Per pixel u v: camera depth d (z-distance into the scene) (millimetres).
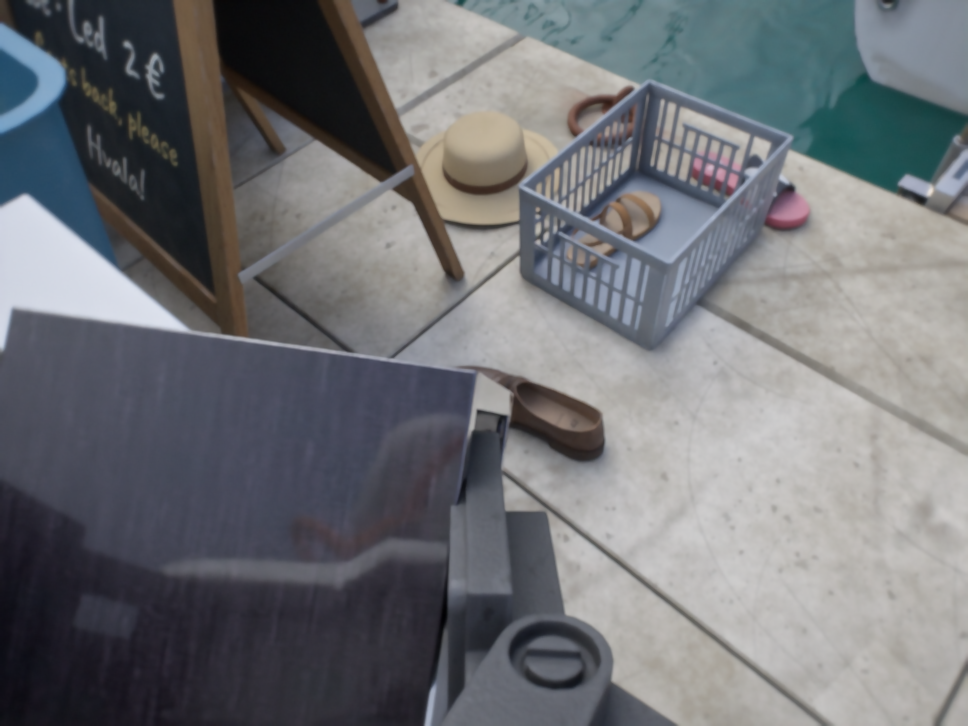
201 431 103
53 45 1108
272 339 1358
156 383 104
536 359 1308
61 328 106
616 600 1043
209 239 997
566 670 75
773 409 1227
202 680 99
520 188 1259
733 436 1198
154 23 865
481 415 126
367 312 1389
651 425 1216
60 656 102
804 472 1154
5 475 105
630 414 1231
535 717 69
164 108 940
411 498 99
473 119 1571
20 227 467
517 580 95
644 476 1159
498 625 82
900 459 1163
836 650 992
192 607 100
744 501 1128
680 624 1020
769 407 1230
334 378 101
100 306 424
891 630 1005
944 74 3131
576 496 1142
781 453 1176
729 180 1545
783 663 984
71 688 101
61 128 646
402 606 98
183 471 102
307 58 1122
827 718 942
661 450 1187
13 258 450
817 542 1084
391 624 98
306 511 100
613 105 1715
